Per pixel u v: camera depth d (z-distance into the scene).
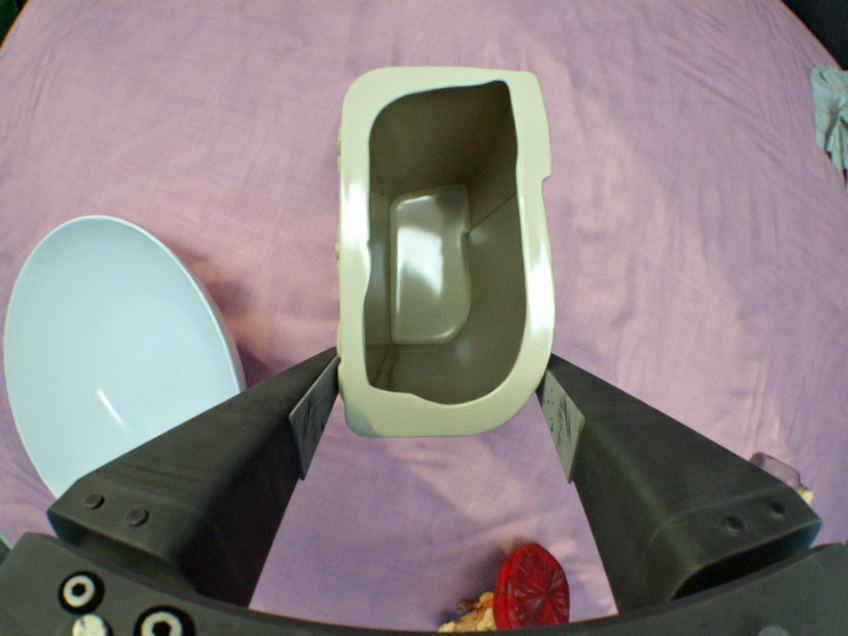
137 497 0.055
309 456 0.109
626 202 0.315
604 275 0.321
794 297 0.331
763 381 0.339
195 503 0.058
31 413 0.239
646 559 0.055
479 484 0.337
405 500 0.336
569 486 0.341
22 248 0.297
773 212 0.320
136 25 0.276
